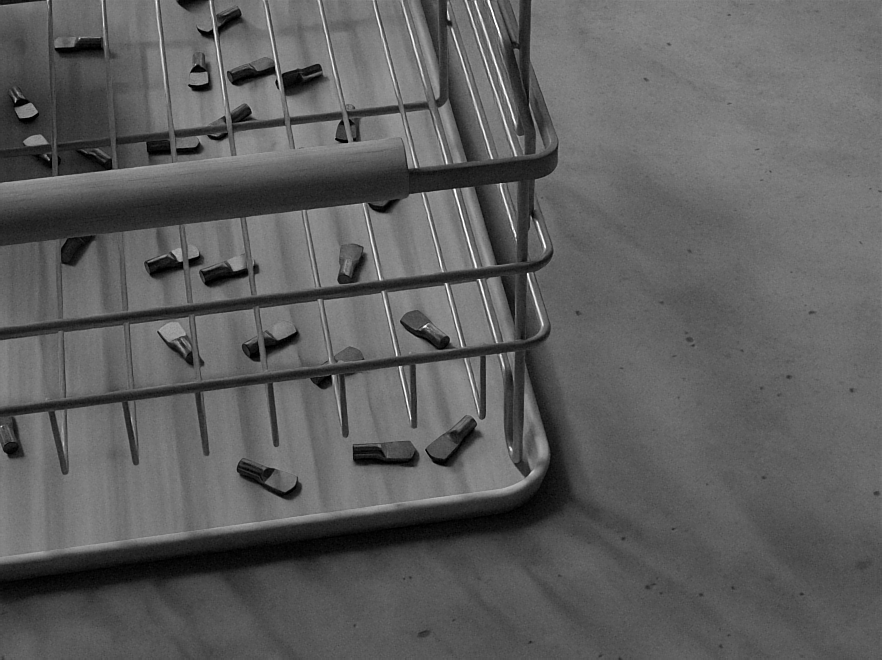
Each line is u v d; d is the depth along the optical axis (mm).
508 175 627
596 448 747
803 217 848
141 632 685
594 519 721
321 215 850
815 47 943
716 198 858
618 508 724
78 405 664
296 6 971
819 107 907
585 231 843
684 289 814
